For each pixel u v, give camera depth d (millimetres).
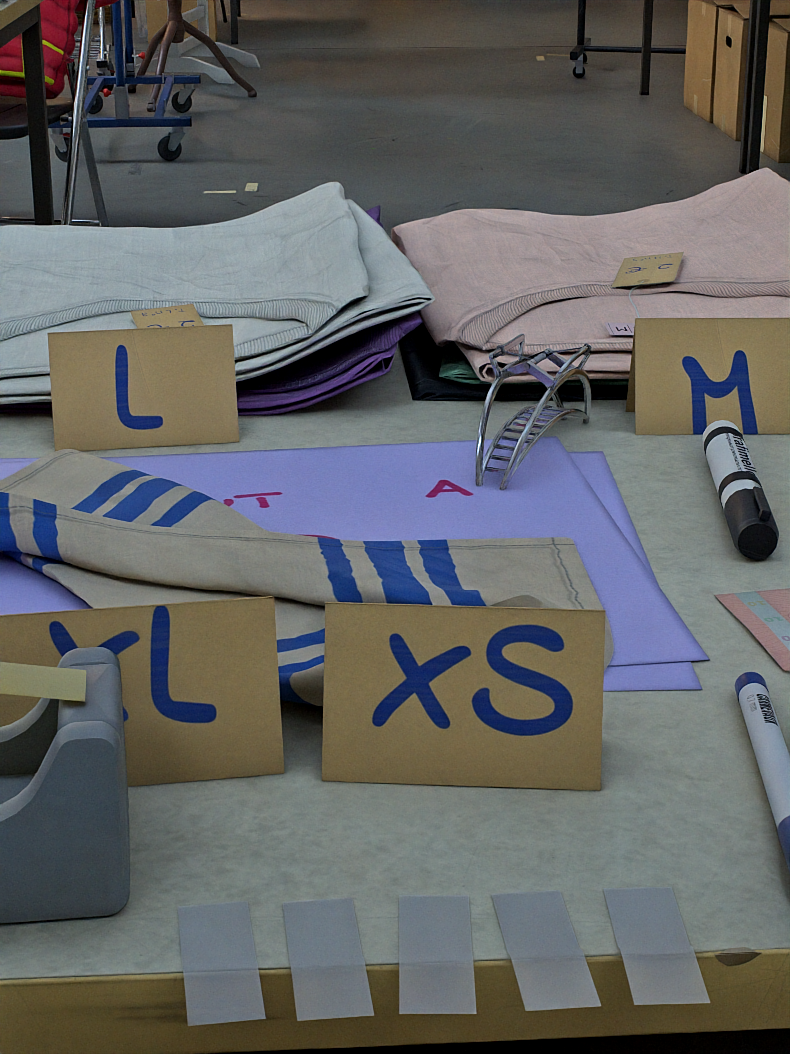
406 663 566
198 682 568
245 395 926
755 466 837
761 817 549
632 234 1140
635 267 1053
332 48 8100
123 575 702
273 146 5825
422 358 980
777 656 649
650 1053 521
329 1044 486
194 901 507
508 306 989
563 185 5238
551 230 1165
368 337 939
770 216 1090
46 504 725
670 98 6755
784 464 839
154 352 860
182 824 545
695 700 620
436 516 777
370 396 935
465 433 880
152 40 6718
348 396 935
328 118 6333
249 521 749
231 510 753
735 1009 491
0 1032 478
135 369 859
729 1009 491
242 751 571
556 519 774
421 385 938
